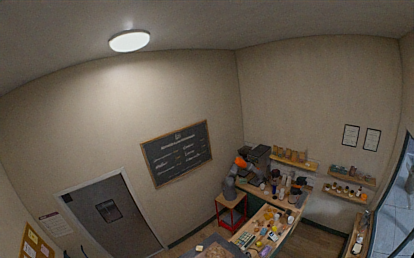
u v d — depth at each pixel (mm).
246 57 2420
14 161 757
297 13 815
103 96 1446
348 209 1414
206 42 1777
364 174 1201
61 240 1089
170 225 2258
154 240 2162
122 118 1621
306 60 1631
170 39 1390
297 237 1962
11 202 548
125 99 1610
